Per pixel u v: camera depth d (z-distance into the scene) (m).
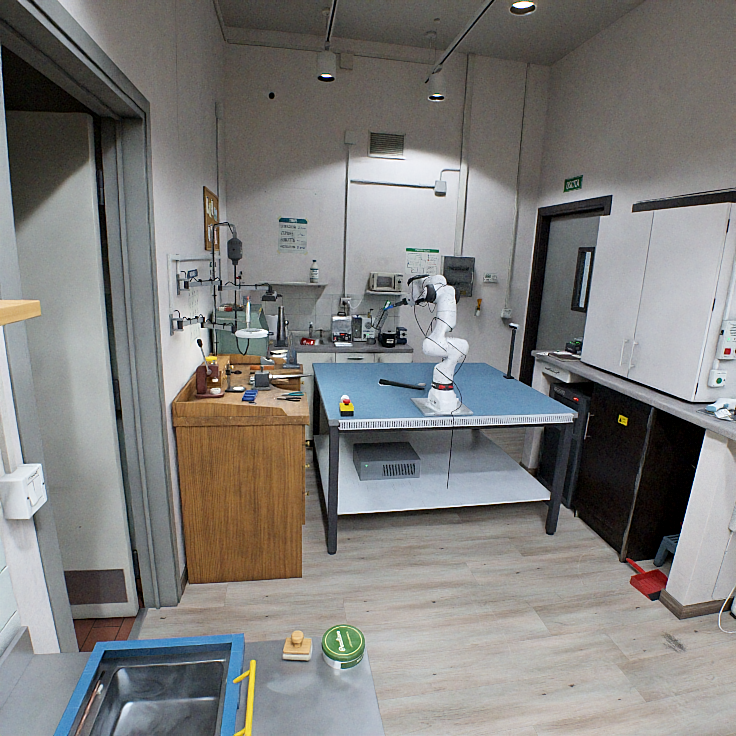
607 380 2.626
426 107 3.939
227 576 2.276
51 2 0.916
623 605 2.207
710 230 2.039
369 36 3.648
